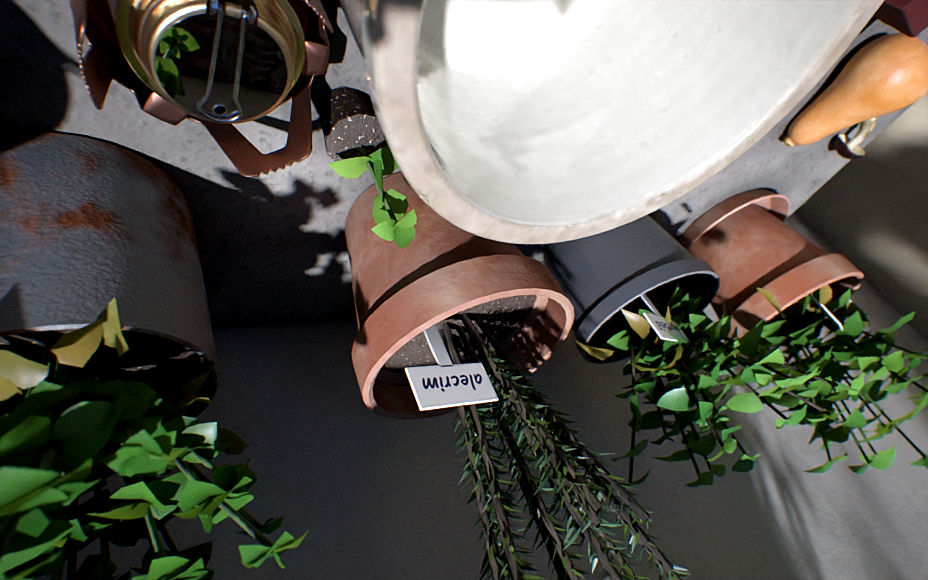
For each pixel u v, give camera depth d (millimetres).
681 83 291
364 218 374
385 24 148
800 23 246
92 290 229
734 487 608
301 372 458
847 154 602
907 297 1258
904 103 480
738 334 596
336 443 430
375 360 308
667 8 301
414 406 393
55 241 236
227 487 222
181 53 219
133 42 227
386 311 310
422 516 422
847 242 1353
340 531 388
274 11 235
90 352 208
